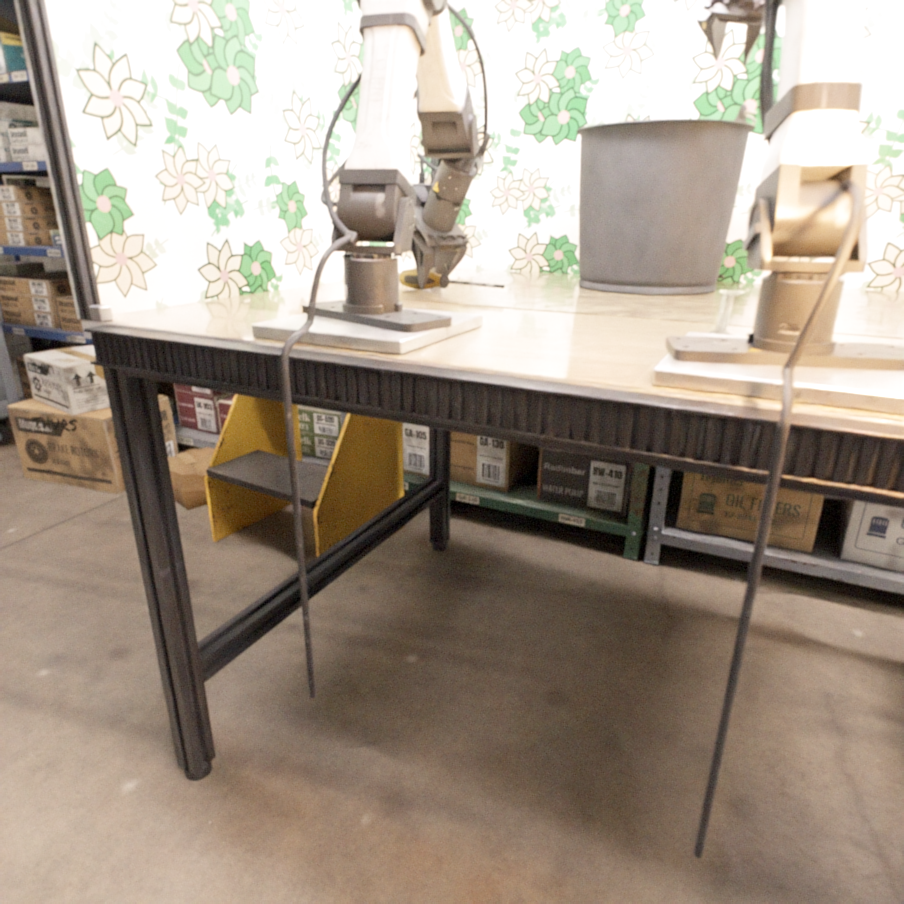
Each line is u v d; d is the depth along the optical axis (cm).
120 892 90.7
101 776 109.1
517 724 120.9
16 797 105.1
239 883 92.0
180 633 98.6
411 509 159.9
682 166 100.8
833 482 45.0
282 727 119.7
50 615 151.9
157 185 88.3
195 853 96.2
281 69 104.8
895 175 114.4
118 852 96.3
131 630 146.8
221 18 92.9
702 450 48.5
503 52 137.6
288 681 131.4
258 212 105.5
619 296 107.4
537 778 109.4
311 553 180.3
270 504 201.8
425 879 92.8
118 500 211.8
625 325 80.7
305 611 70.4
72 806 103.6
